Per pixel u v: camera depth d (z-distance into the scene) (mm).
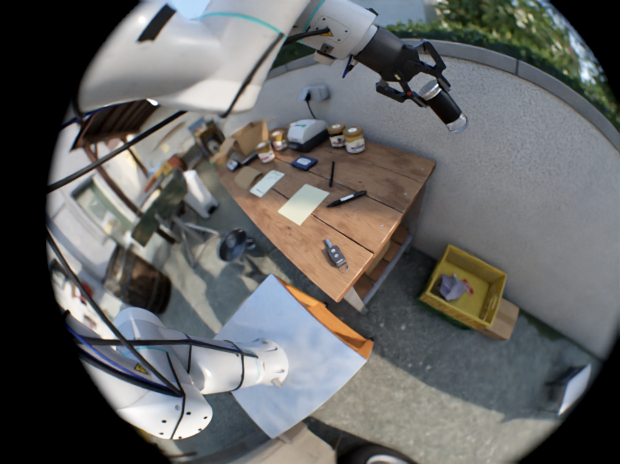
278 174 709
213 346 194
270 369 297
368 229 457
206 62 62
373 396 636
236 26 53
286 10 62
